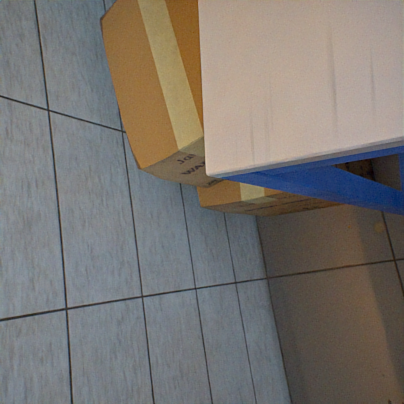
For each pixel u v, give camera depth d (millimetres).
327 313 1007
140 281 744
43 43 705
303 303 1041
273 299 1087
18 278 574
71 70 738
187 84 637
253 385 939
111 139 772
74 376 606
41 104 671
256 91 270
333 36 245
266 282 1093
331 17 246
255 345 983
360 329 964
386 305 937
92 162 723
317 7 252
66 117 703
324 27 248
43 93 679
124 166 781
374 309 950
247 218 1096
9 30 661
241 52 279
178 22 656
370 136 228
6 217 581
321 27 249
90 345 637
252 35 275
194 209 921
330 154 244
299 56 255
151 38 687
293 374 1046
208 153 289
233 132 278
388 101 225
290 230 1073
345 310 984
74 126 711
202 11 300
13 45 660
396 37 226
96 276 673
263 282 1081
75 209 672
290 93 257
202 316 856
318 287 1023
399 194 616
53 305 604
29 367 560
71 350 611
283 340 1065
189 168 719
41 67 690
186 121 633
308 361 1026
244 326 966
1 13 659
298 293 1050
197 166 720
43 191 635
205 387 815
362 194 480
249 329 979
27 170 623
